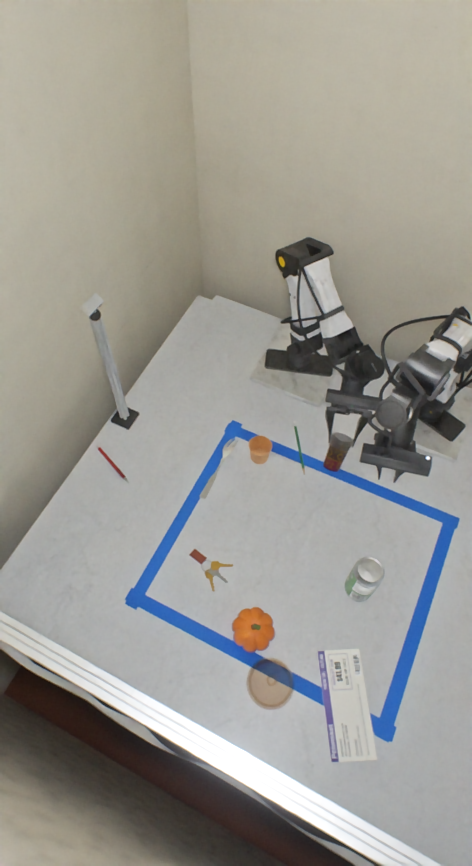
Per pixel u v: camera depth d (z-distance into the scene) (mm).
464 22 1165
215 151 1682
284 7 1295
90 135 1244
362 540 1435
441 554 1415
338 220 1676
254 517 1468
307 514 1472
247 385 1685
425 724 1220
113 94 1263
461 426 1583
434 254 1619
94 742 1860
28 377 1375
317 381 1673
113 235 1480
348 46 1298
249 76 1458
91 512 1476
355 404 1331
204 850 1078
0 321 1207
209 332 1792
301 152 1558
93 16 1116
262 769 653
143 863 703
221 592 1368
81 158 1246
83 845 627
